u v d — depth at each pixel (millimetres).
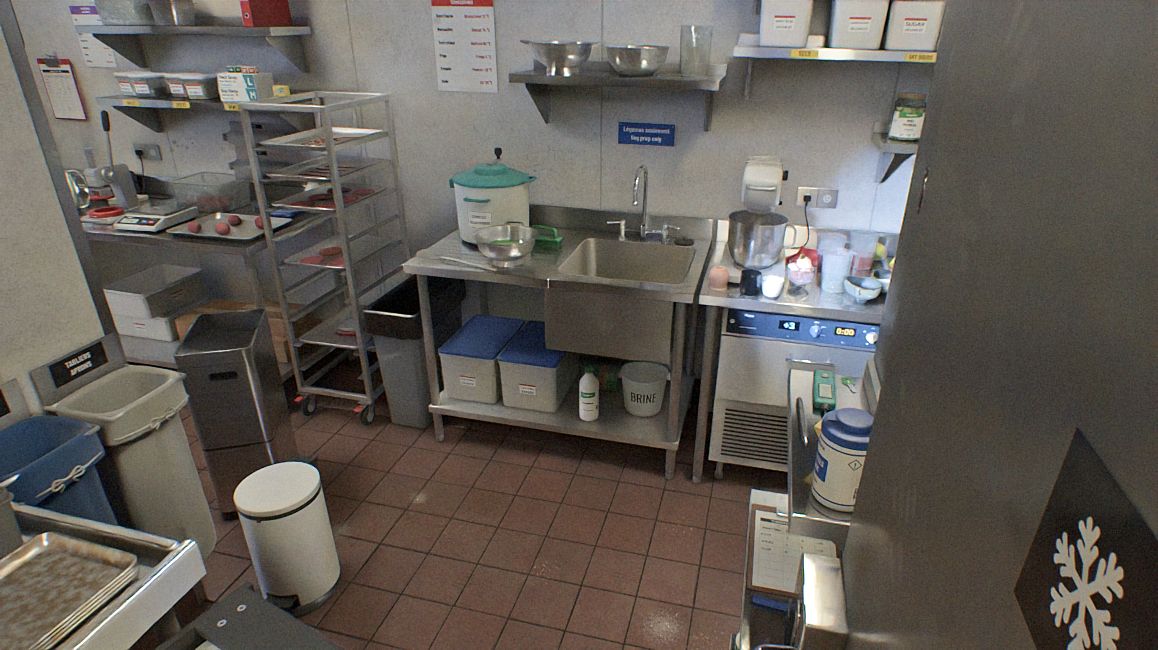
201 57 3319
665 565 2433
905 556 540
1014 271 383
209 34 2949
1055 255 332
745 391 2617
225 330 2485
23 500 1414
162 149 3610
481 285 3393
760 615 1111
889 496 619
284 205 2847
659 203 3063
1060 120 344
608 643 2125
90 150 3111
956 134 536
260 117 3380
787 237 2961
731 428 2729
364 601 2262
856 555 737
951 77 571
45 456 1454
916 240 632
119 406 1807
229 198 3607
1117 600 245
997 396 387
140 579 1142
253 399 2436
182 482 1855
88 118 3644
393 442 3109
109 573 1166
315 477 2186
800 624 753
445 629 2164
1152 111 260
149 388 1838
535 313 3468
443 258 2743
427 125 3179
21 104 1522
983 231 445
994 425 386
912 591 508
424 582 2343
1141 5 277
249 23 2881
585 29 2824
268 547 2097
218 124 3457
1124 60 286
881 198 2819
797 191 2891
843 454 865
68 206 1655
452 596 2288
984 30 492
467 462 2979
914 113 2468
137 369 1830
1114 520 253
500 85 3013
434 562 2430
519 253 2644
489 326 3226
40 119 1565
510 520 2640
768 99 2765
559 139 3051
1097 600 258
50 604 1102
